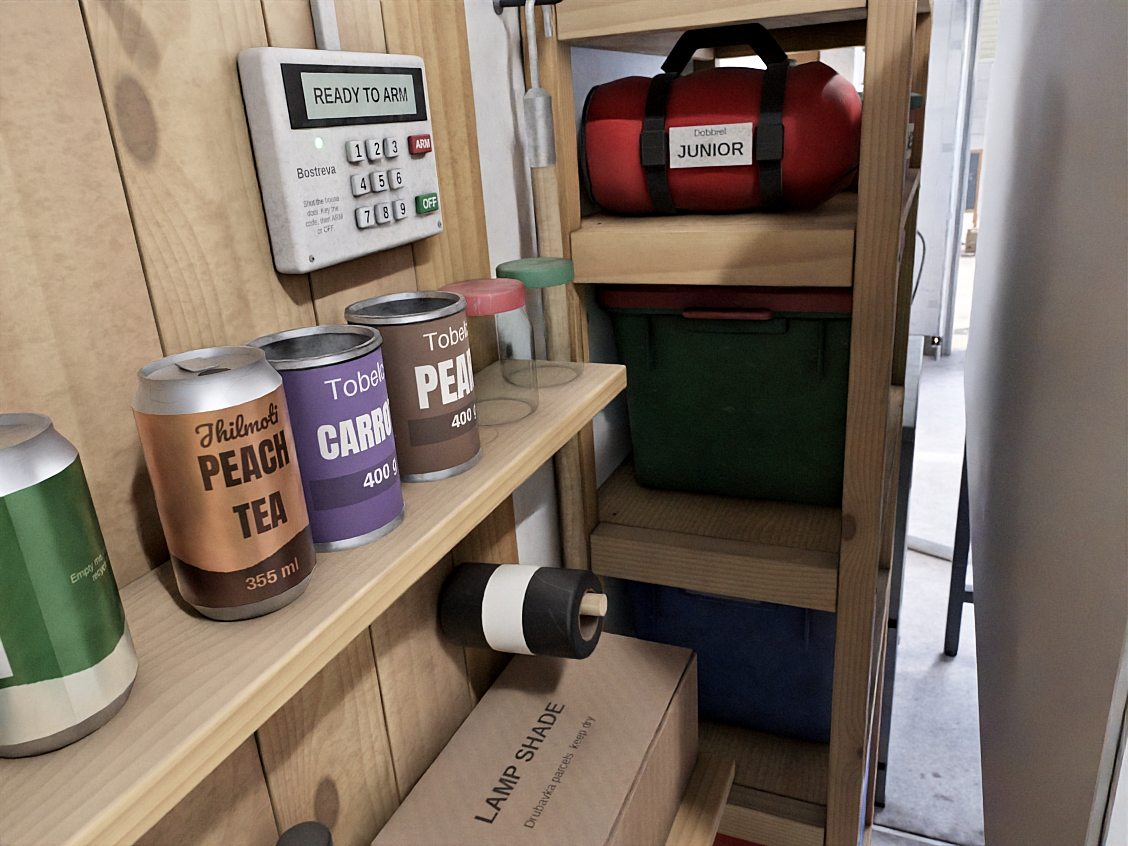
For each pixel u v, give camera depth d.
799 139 0.839
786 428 1.008
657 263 0.862
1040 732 0.566
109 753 0.321
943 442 3.815
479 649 0.822
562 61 0.841
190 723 0.334
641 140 0.884
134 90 0.427
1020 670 0.685
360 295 0.608
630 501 1.089
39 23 0.380
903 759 2.026
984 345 1.454
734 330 0.953
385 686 0.677
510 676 0.809
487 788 0.675
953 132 4.607
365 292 0.613
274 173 0.498
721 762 0.864
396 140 0.582
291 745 0.577
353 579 0.432
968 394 1.843
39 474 0.298
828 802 1.006
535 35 0.771
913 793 1.926
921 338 2.136
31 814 0.294
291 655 0.376
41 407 0.395
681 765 0.806
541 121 0.788
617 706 0.758
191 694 0.351
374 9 0.598
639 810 0.683
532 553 0.965
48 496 0.300
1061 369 0.605
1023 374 0.838
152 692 0.355
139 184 0.434
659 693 0.770
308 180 0.512
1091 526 0.459
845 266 0.790
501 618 0.695
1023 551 0.728
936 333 4.825
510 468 0.562
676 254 0.851
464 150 0.725
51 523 0.302
